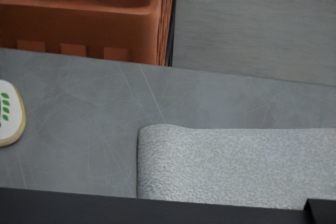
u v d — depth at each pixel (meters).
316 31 1.521
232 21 1.528
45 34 0.899
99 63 0.747
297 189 0.671
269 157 0.688
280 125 0.715
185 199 0.657
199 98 0.729
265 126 0.714
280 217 0.086
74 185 0.674
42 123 0.708
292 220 0.086
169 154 0.677
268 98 0.731
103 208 0.085
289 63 1.591
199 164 0.679
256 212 0.087
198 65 1.625
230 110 0.722
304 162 0.685
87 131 0.705
